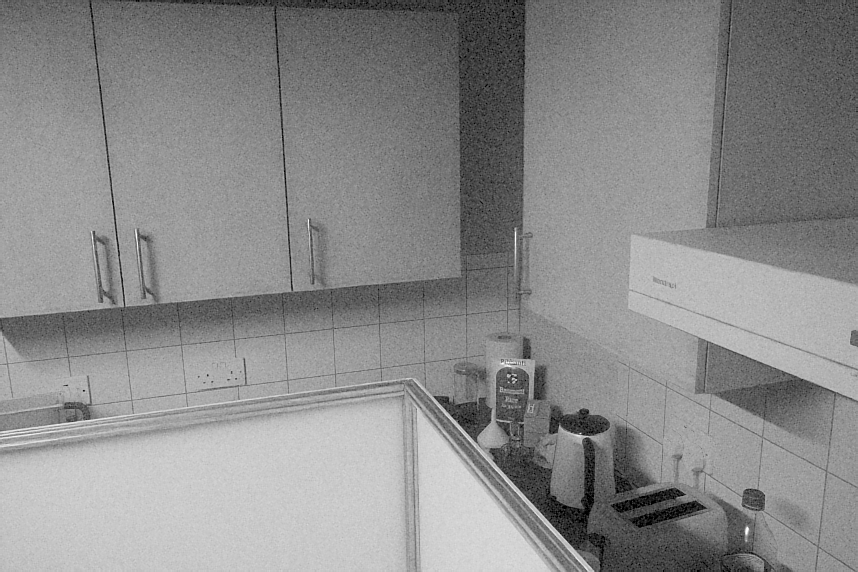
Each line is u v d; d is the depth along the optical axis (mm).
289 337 2163
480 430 2157
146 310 2011
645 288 961
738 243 888
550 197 1461
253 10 1655
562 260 1436
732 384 1102
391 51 1779
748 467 1435
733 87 994
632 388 1802
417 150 1852
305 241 1803
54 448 1021
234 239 1744
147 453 1066
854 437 1193
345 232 1832
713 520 1310
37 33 1524
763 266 758
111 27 1568
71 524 1050
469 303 2339
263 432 1117
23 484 1017
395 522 1226
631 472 1839
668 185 1098
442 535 1096
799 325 719
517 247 1544
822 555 1277
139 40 1591
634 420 1806
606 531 1307
